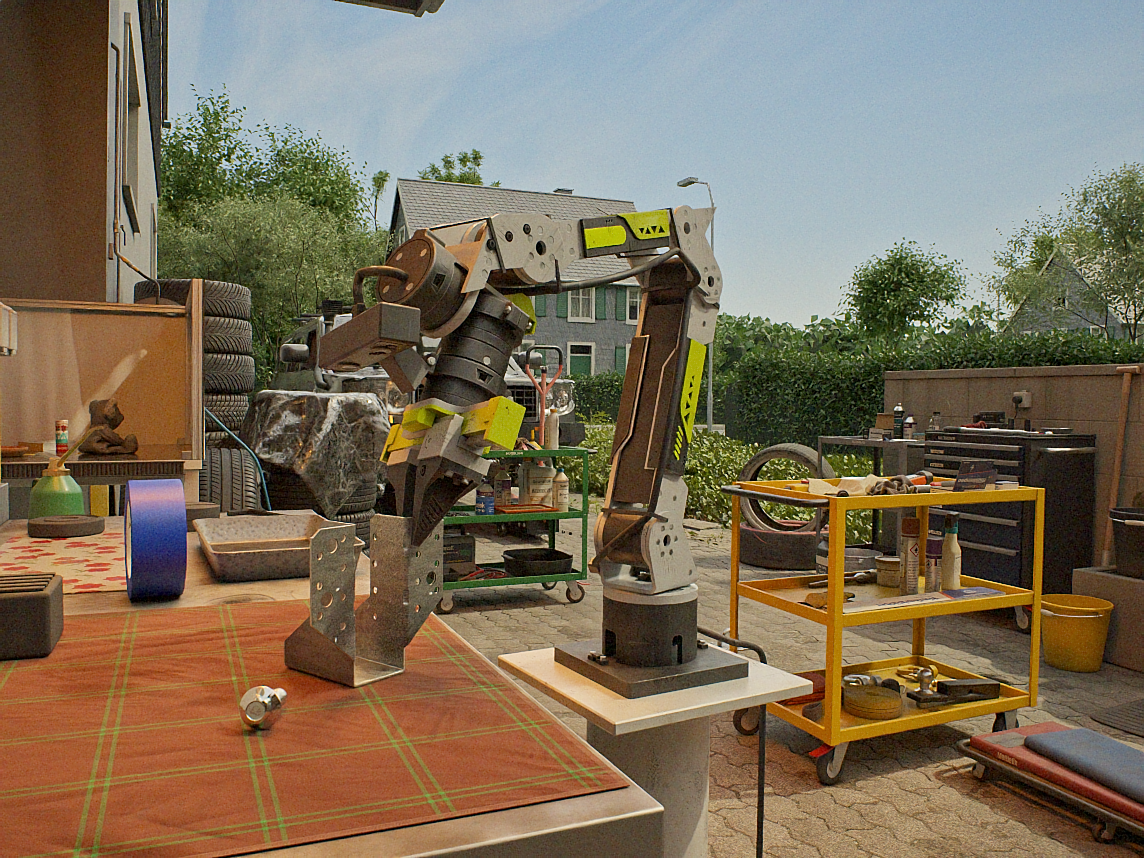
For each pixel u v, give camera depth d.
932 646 3.922
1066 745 2.411
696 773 0.865
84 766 0.484
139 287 4.974
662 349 0.899
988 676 3.479
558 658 0.920
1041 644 3.958
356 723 0.559
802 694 0.859
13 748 0.506
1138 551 3.632
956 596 2.689
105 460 2.790
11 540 1.228
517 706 0.595
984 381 4.909
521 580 4.541
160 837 0.407
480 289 0.703
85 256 3.729
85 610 0.844
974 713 2.653
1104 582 3.677
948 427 4.556
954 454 4.458
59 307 3.544
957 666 3.623
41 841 0.400
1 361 3.497
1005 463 4.147
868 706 2.631
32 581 0.709
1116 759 2.300
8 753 0.498
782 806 2.352
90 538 1.258
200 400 2.884
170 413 3.761
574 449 4.638
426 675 0.659
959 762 2.642
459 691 0.624
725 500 8.396
